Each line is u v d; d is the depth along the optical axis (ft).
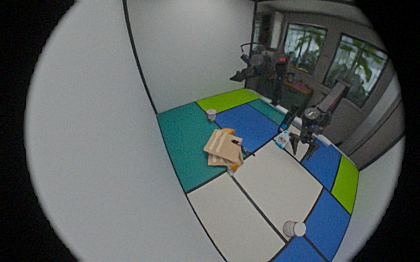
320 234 0.689
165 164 1.105
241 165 1.605
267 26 4.635
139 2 0.874
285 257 0.614
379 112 1.221
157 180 0.586
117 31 0.549
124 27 0.854
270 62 1.315
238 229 0.957
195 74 2.496
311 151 1.185
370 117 1.715
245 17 1.965
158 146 1.188
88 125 0.181
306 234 0.756
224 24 1.920
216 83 3.023
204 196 1.270
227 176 1.479
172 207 0.558
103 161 0.202
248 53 2.849
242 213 1.098
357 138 2.104
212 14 1.638
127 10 0.847
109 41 0.384
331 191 1.086
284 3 2.640
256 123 2.327
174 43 1.751
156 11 1.143
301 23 3.369
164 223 0.339
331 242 0.540
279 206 1.109
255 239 0.849
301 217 0.940
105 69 0.333
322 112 1.083
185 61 2.144
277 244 0.759
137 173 0.378
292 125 2.291
